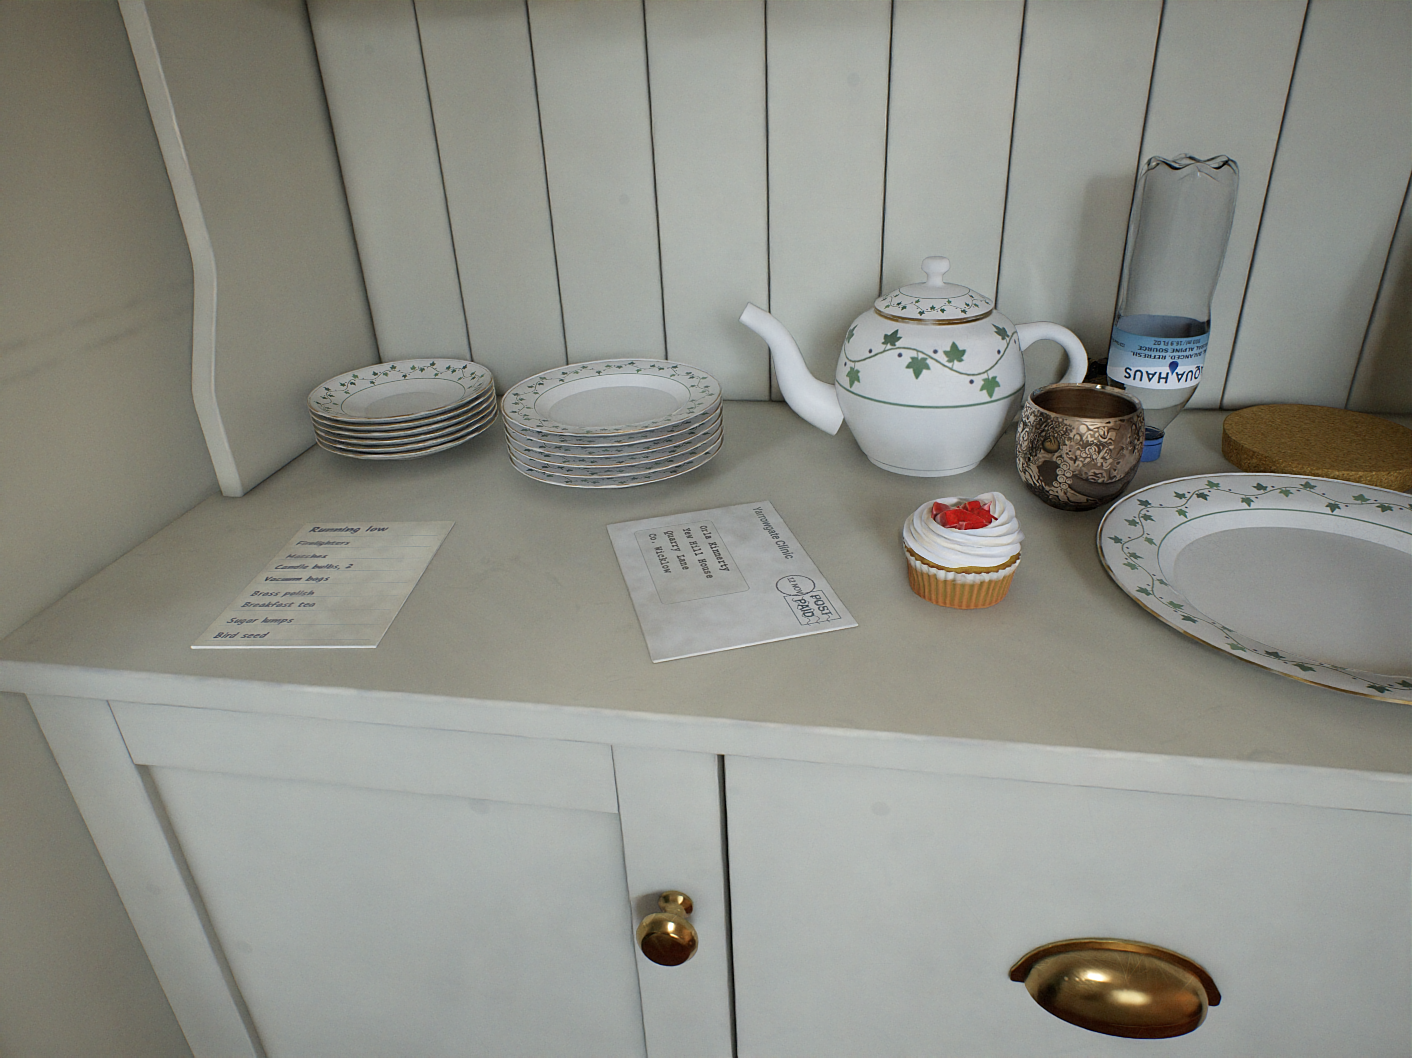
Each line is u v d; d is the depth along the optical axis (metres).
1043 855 0.464
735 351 0.813
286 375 0.744
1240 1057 0.504
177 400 0.717
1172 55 0.658
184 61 0.623
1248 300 0.722
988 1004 0.520
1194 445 0.705
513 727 0.472
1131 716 0.436
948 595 0.518
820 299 0.780
